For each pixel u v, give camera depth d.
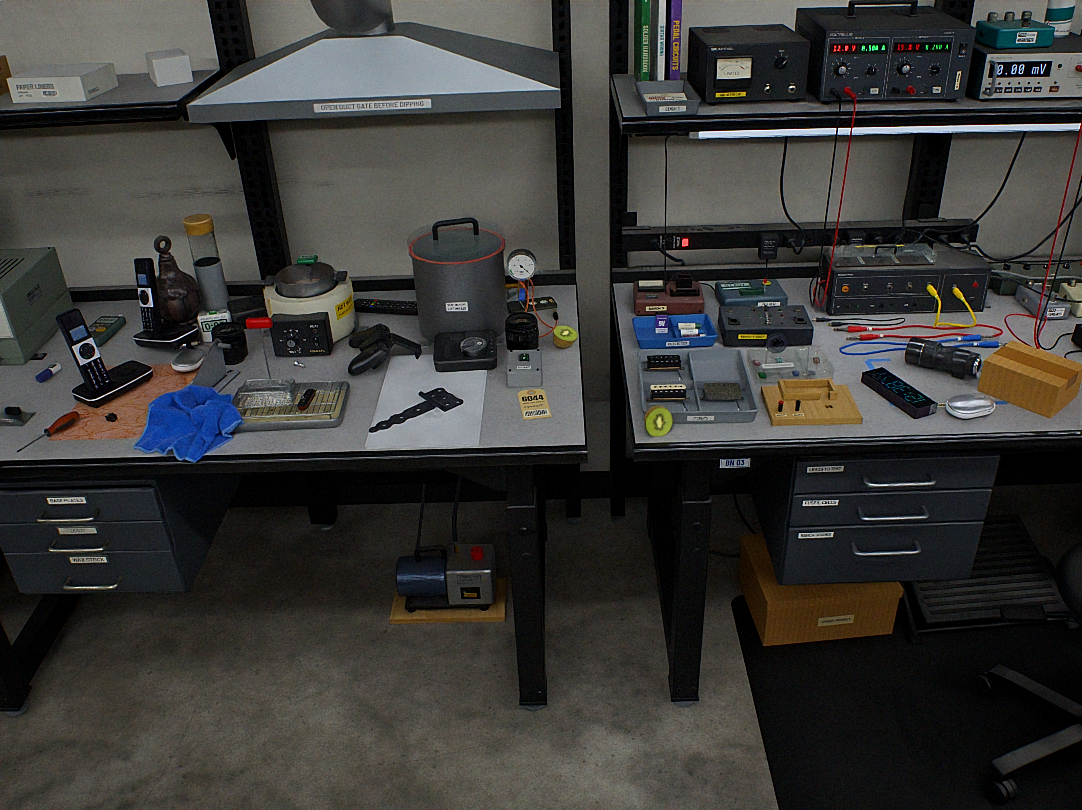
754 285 2.259
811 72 1.891
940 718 2.156
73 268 2.534
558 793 2.032
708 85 1.838
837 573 1.975
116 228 2.476
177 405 1.878
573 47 2.245
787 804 1.983
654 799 2.010
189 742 2.176
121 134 2.348
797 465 1.835
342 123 2.337
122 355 2.145
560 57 2.124
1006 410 1.820
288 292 2.094
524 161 2.387
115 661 2.401
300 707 2.257
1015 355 1.858
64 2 2.186
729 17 2.208
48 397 1.993
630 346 2.094
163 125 2.337
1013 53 1.789
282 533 2.828
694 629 2.076
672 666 2.162
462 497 2.923
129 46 2.239
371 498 2.925
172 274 2.197
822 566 1.965
